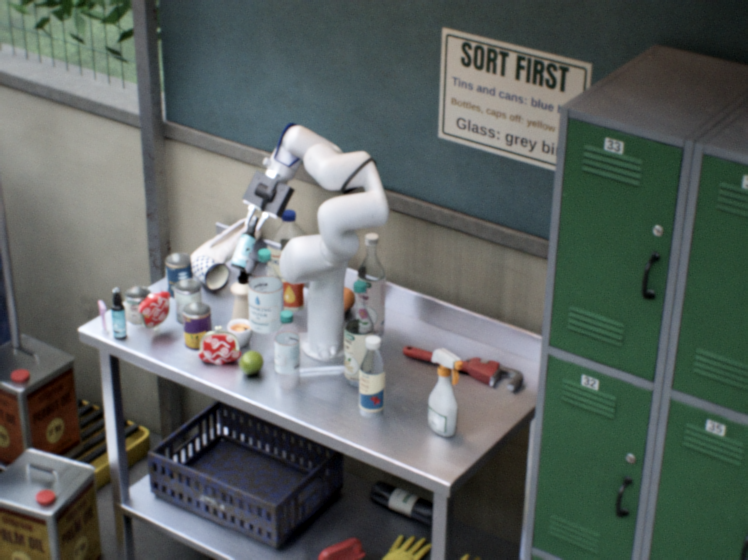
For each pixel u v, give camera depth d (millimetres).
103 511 4824
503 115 3816
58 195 4971
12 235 5204
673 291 3153
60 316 5234
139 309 4057
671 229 3095
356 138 4129
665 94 3190
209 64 4334
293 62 4148
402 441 3702
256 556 4243
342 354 4005
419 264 4183
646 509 3437
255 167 4396
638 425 3350
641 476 3406
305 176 4280
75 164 4857
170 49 4400
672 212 3077
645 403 3314
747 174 2944
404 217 4145
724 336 3126
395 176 4104
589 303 3291
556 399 3456
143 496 4472
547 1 3608
